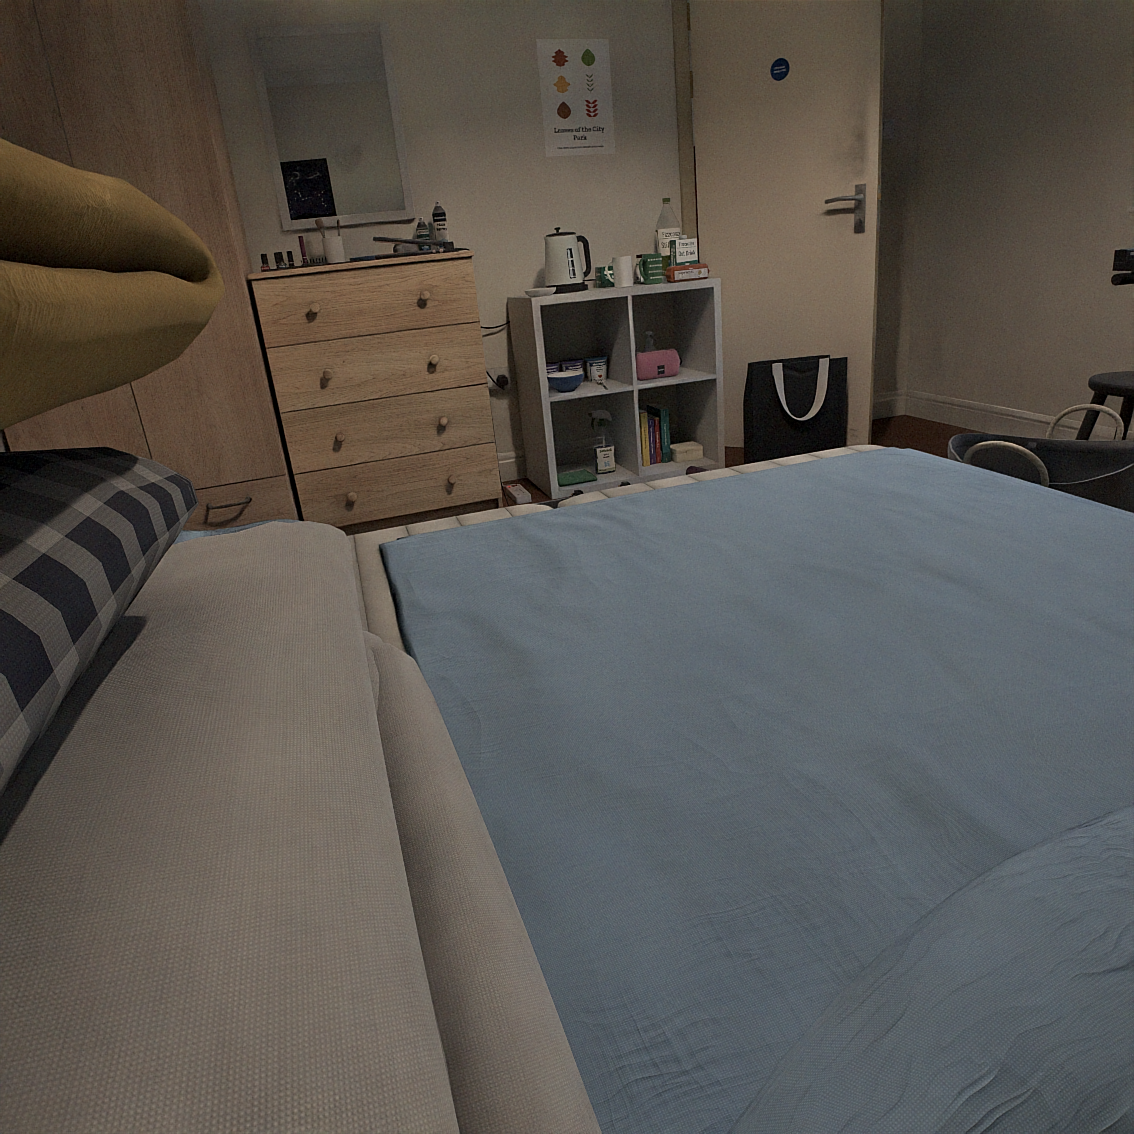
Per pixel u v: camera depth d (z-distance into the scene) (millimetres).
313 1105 122
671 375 3098
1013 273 3095
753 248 3142
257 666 263
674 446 3291
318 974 148
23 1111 113
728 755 548
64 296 153
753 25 2828
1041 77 2771
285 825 187
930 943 262
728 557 901
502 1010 224
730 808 496
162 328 236
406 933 175
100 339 182
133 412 2347
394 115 2757
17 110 2002
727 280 3261
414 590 900
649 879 447
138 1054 126
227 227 2259
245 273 2456
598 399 3381
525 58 2841
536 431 3058
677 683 647
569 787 534
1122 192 2579
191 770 199
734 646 698
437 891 271
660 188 3156
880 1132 176
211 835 178
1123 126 2520
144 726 215
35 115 2019
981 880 303
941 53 3186
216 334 2347
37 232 161
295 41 2591
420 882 276
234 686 247
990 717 557
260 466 2517
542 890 449
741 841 467
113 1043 127
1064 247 2846
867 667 641
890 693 601
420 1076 139
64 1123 113
